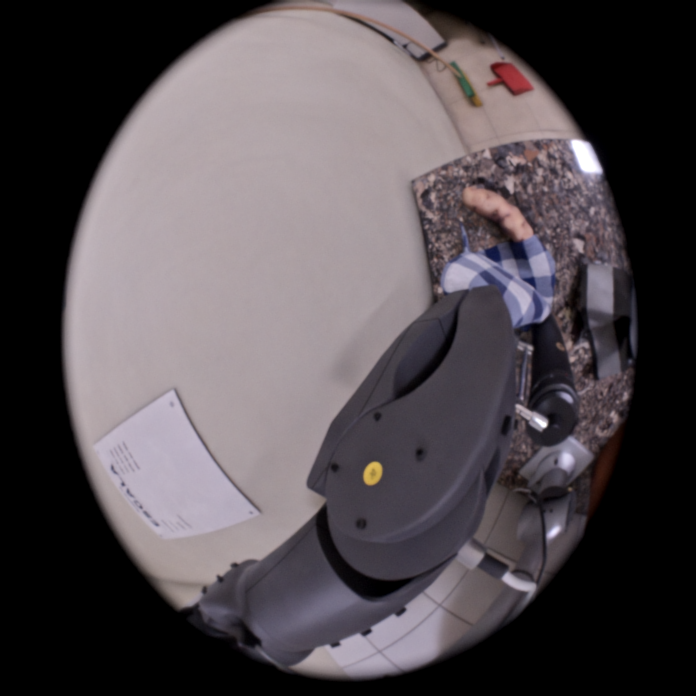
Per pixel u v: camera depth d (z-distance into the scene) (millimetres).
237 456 156
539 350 93
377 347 259
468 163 151
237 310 150
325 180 182
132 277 65
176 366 113
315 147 165
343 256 211
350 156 195
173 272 102
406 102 253
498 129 299
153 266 84
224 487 140
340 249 208
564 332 98
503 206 122
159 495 69
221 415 146
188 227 104
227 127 92
